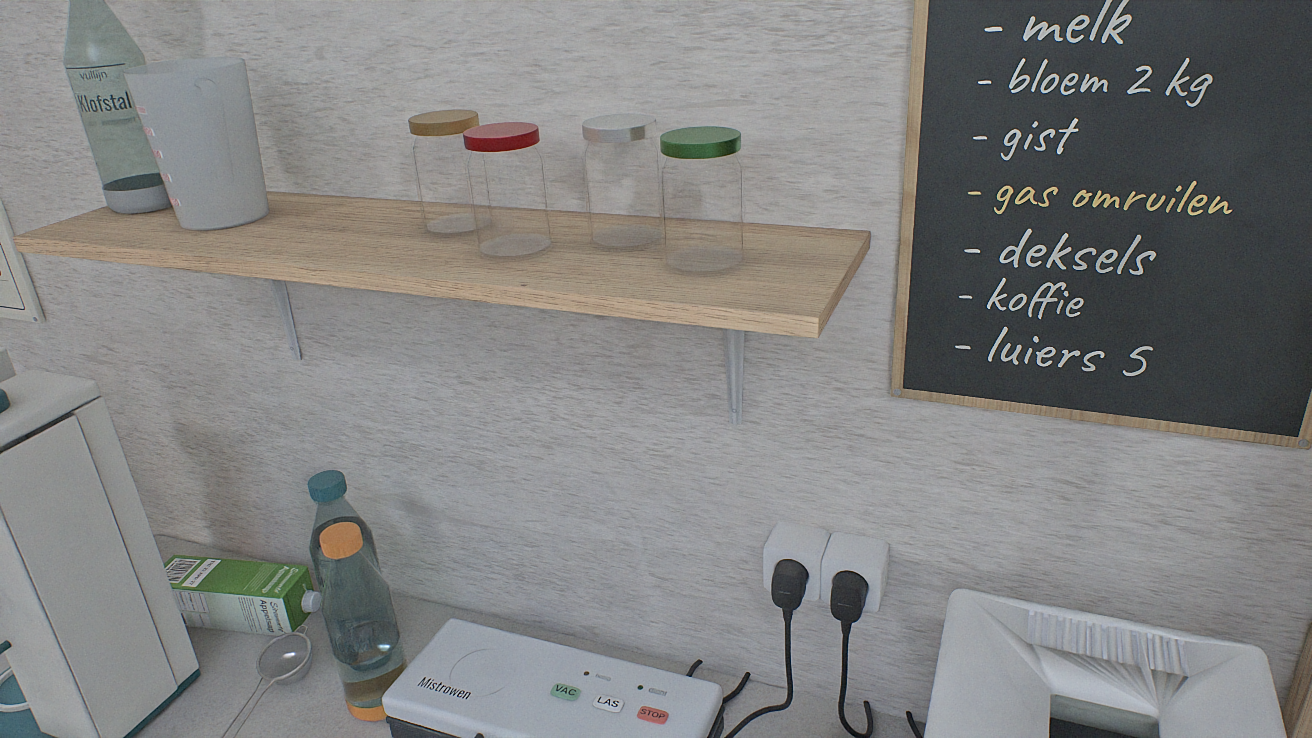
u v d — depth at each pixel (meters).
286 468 1.373
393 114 1.039
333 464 1.330
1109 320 0.835
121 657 1.122
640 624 1.237
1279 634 0.914
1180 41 0.725
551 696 1.084
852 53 0.831
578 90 0.944
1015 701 0.750
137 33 1.126
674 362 1.041
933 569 1.030
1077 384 0.870
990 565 1.001
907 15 0.801
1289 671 0.926
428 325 1.152
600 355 1.074
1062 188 0.802
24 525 0.991
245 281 1.238
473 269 0.849
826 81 0.849
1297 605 0.895
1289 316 0.779
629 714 1.053
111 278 1.336
